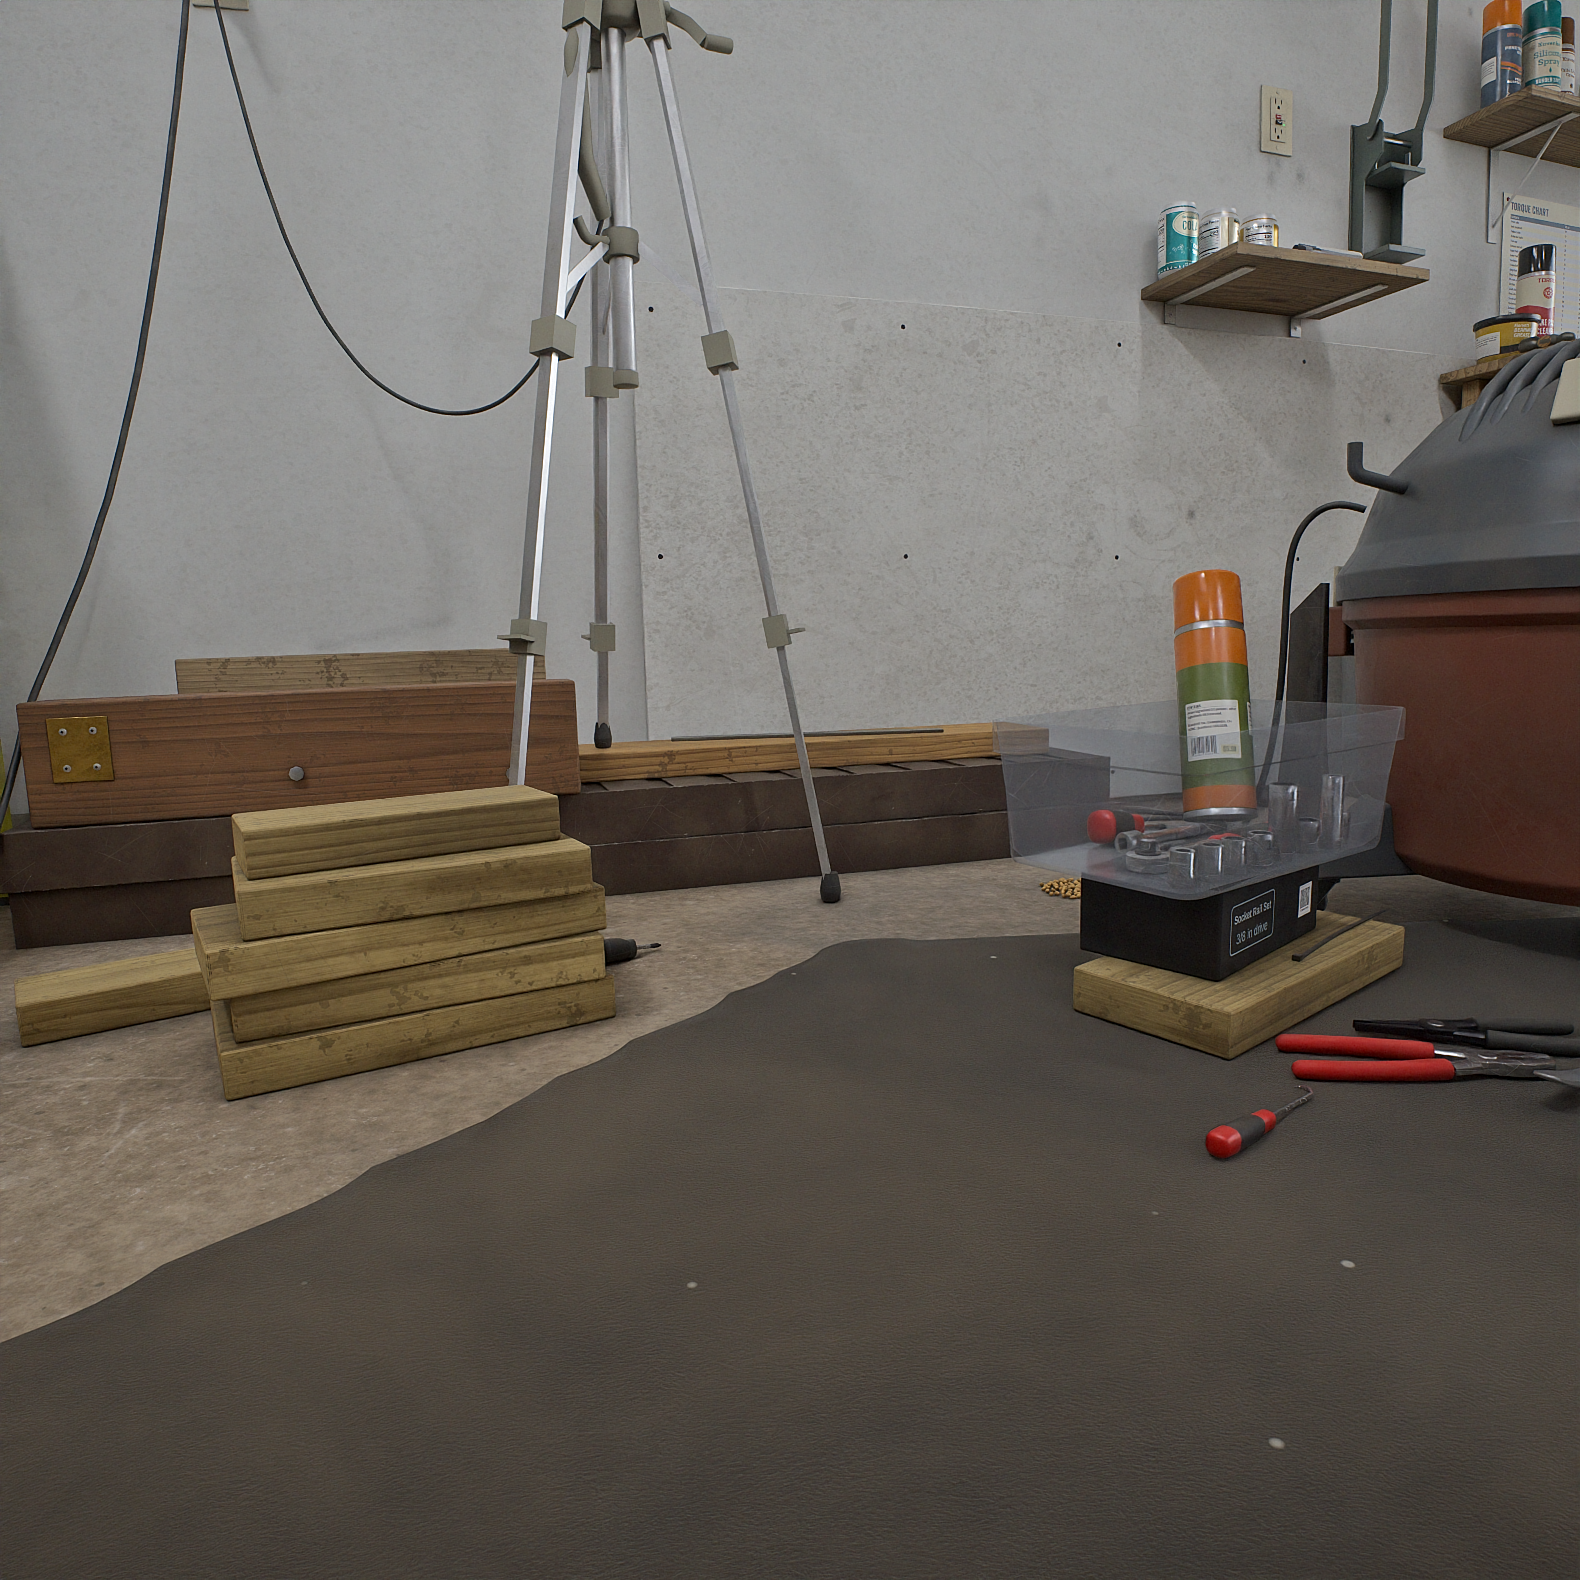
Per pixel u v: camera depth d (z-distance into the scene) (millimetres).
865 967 963
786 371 1581
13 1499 362
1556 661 846
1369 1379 417
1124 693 1846
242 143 1328
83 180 1279
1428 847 985
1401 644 980
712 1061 758
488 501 1488
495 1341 458
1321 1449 380
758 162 1536
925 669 1721
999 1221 546
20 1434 395
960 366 1666
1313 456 1903
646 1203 572
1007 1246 523
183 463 1362
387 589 1463
